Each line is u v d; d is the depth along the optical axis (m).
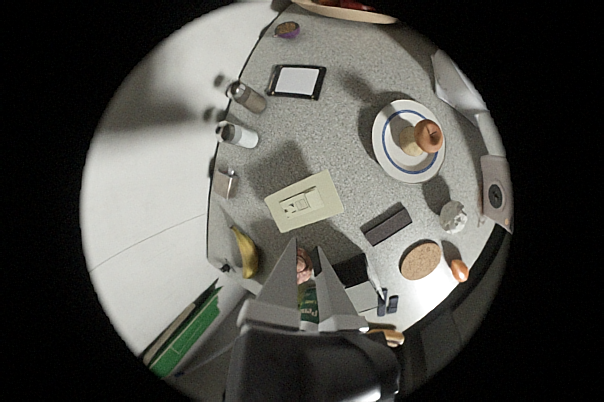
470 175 0.135
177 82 0.116
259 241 0.310
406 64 0.116
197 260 0.378
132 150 0.110
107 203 0.089
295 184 0.206
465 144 0.124
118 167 0.095
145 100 0.087
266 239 0.302
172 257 0.270
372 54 0.130
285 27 0.122
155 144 0.146
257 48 0.174
